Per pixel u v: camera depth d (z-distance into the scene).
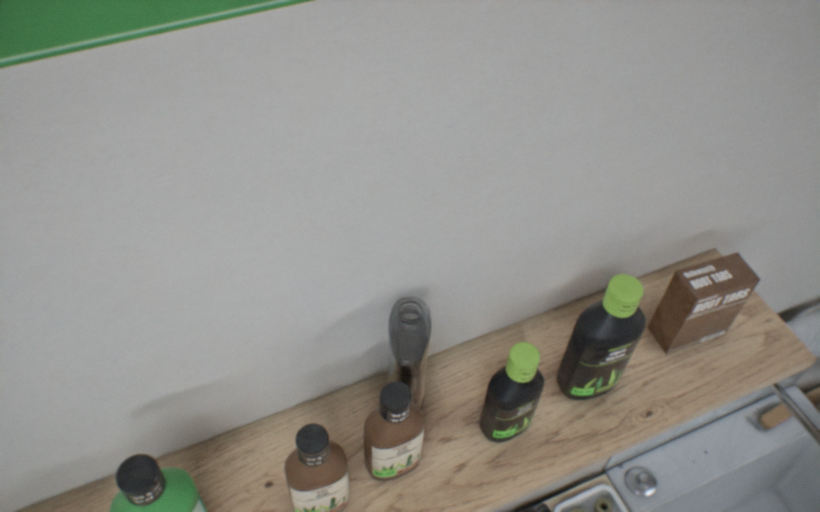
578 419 0.897
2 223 0.532
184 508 0.679
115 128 0.515
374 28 0.546
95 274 0.606
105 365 0.694
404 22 0.554
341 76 0.565
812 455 1.853
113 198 0.558
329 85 0.567
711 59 0.747
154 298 0.656
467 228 0.781
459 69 0.612
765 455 1.738
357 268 0.750
